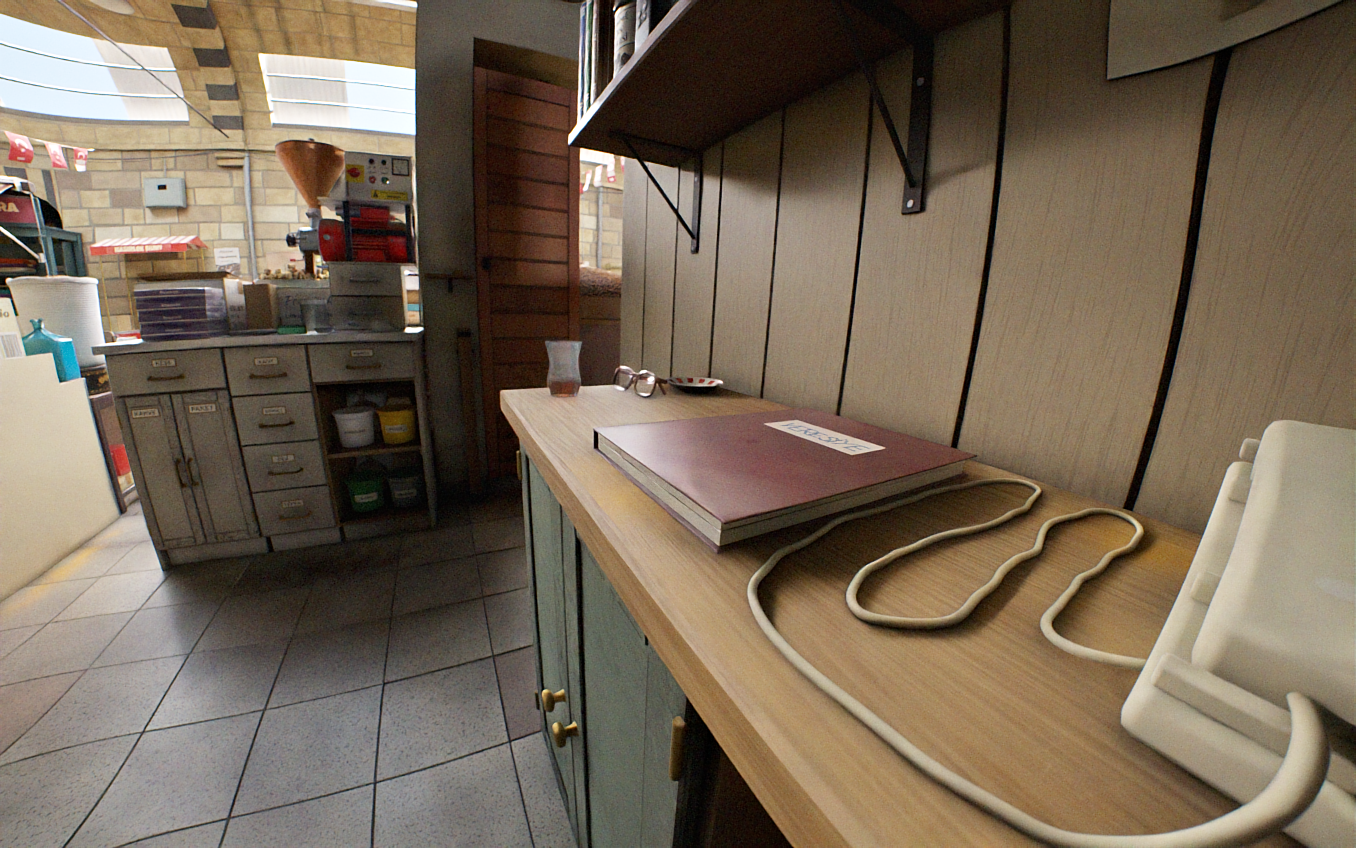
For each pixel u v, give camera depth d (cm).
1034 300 34.7
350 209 169.5
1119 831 8.5
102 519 159.5
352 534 174.2
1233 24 19.7
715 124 65.8
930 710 13.2
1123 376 29.2
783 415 47.6
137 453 126.1
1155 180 25.2
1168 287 25.7
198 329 130.3
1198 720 9.3
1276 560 9.5
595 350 272.5
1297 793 6.8
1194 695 9.4
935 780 10.8
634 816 35.5
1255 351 21.5
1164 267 25.7
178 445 132.3
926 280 43.8
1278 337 20.3
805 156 56.5
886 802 10.3
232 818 67.3
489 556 170.2
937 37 37.9
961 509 29.3
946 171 40.0
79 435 149.5
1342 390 18.3
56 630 101.5
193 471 136.4
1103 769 10.3
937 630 17.0
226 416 138.2
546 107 208.0
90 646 98.7
